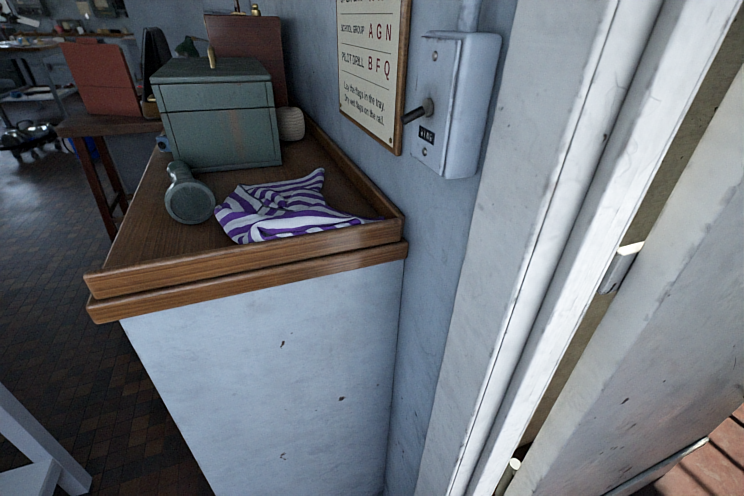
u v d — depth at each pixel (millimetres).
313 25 761
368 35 469
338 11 563
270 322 488
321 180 641
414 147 343
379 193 541
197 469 1096
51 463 891
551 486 570
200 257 391
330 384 617
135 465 1100
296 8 884
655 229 309
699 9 186
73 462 976
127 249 457
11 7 5510
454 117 281
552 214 255
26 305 1684
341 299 515
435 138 304
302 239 428
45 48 4068
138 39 2593
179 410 515
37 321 1599
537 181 246
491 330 333
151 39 1379
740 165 248
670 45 192
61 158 3370
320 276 462
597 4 186
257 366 526
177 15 2602
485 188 302
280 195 552
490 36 255
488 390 377
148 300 389
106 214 1626
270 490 740
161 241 475
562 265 288
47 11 5663
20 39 4195
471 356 376
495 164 284
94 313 374
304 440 684
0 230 2248
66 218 2399
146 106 1480
